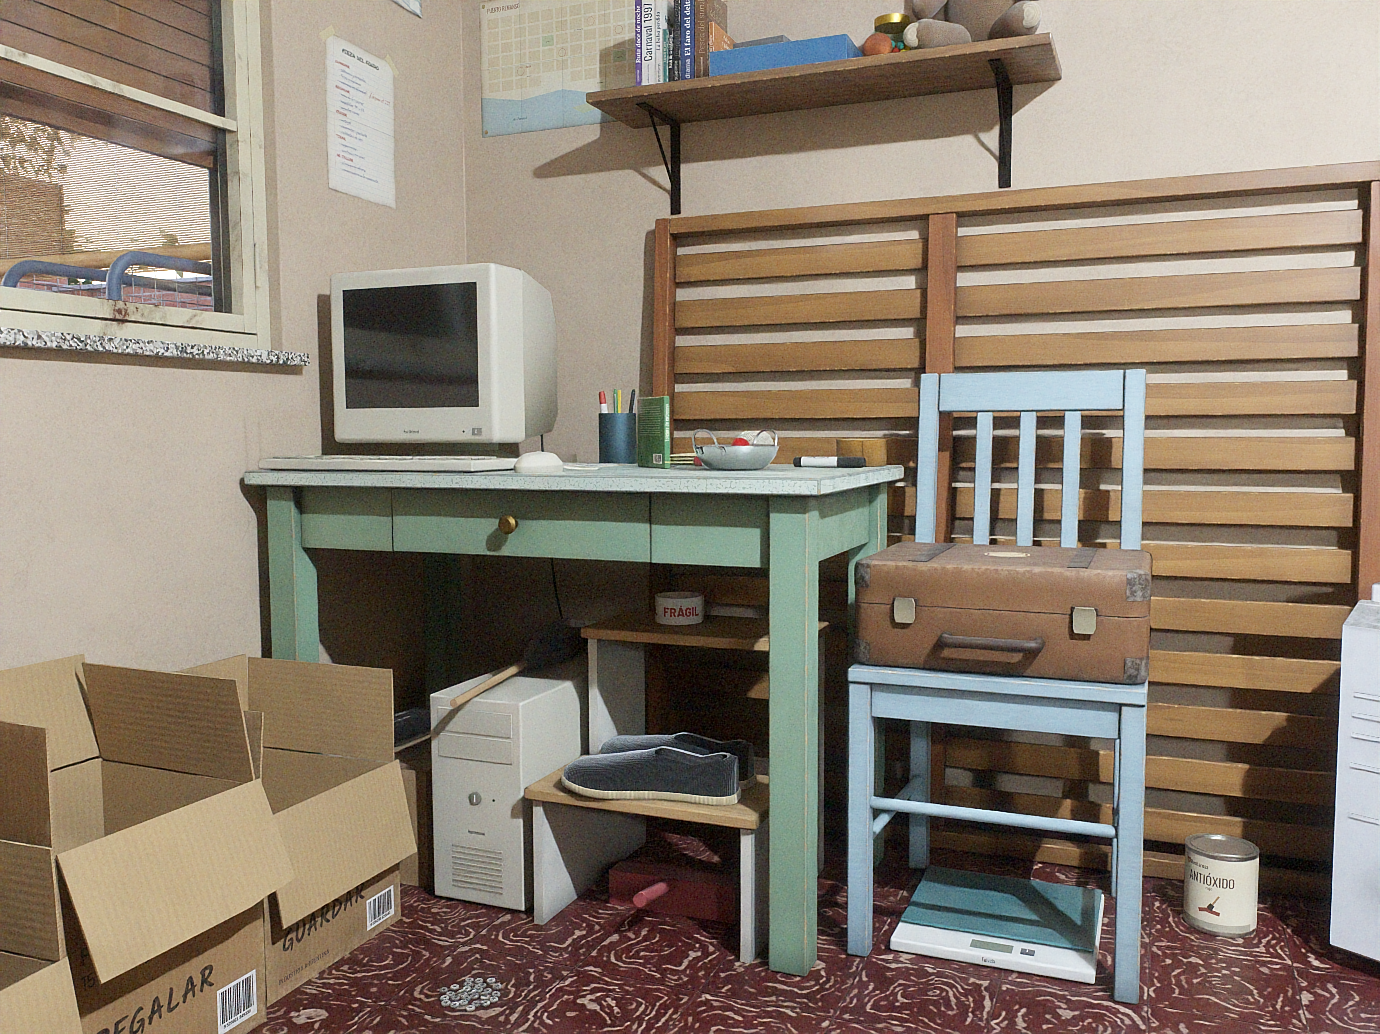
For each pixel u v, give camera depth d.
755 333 2.364
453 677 2.435
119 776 1.635
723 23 2.273
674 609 2.018
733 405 2.355
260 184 2.060
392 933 1.827
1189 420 2.063
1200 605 2.025
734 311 2.350
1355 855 1.664
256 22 2.040
